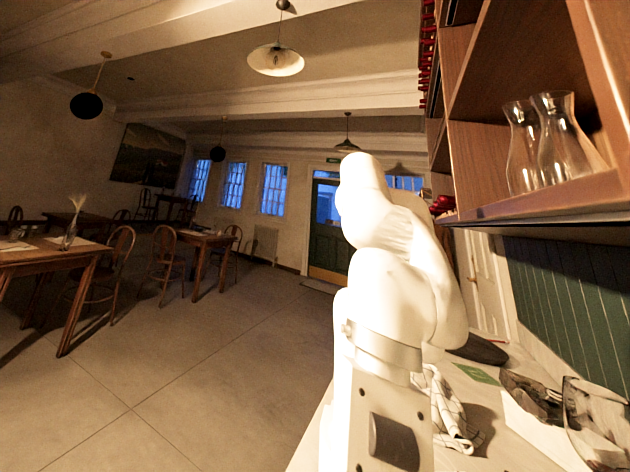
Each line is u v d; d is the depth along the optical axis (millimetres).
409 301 303
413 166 5331
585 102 634
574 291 809
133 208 6545
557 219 291
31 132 4881
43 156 5017
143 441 1540
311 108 3702
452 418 605
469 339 1177
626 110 167
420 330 299
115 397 1806
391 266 322
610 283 660
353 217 403
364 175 467
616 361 662
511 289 1385
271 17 1866
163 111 5335
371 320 301
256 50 1560
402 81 3173
